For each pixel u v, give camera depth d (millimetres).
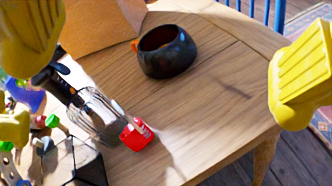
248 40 322
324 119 831
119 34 476
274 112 71
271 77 72
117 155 330
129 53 457
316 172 763
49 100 537
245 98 276
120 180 305
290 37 1133
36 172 414
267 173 876
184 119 305
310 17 1126
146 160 302
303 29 1111
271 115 247
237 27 349
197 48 366
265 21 476
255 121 254
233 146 254
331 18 1033
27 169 437
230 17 372
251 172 914
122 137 283
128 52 463
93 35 481
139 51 331
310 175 772
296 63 55
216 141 267
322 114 846
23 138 157
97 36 487
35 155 445
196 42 375
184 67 330
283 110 66
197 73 336
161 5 522
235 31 346
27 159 456
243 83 288
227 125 270
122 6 419
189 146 282
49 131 460
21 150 493
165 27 344
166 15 478
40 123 442
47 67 309
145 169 295
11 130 145
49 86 313
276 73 70
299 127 65
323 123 826
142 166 300
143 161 303
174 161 281
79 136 396
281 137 919
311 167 784
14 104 690
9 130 144
